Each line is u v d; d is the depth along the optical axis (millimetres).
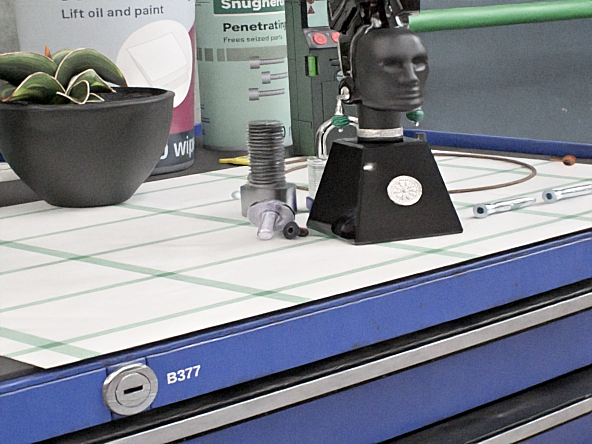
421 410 746
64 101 868
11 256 753
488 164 1004
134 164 871
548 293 783
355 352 684
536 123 1836
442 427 763
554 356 820
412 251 734
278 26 1099
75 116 839
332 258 724
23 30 988
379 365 680
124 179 874
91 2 954
